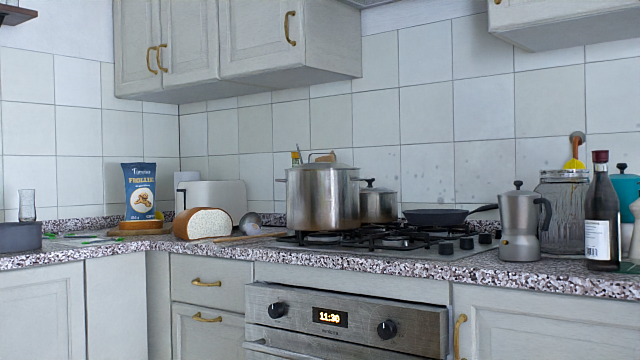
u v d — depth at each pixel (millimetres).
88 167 2364
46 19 2232
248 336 1591
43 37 2222
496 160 1779
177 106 2722
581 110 1624
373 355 1337
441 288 1272
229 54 2018
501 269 1178
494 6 1423
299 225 1590
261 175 2402
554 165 1673
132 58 2372
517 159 1739
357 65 2050
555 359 1127
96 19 2398
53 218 2247
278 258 1538
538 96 1697
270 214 2350
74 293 1708
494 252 1428
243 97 2457
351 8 2024
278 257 1537
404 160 1980
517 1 1397
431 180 1918
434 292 1283
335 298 1401
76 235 2105
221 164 2552
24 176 2161
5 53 2112
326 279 1471
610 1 1262
